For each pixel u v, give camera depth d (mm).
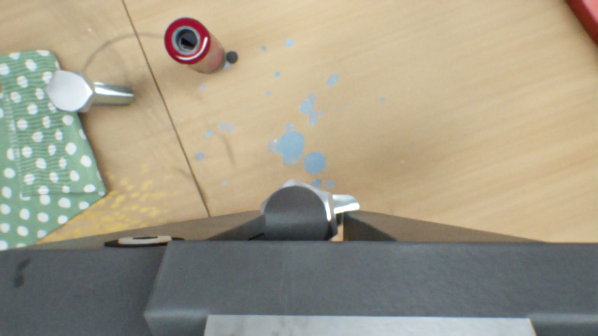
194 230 62
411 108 275
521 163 283
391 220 85
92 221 277
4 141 264
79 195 270
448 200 285
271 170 277
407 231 60
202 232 58
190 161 274
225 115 271
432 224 75
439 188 283
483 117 278
